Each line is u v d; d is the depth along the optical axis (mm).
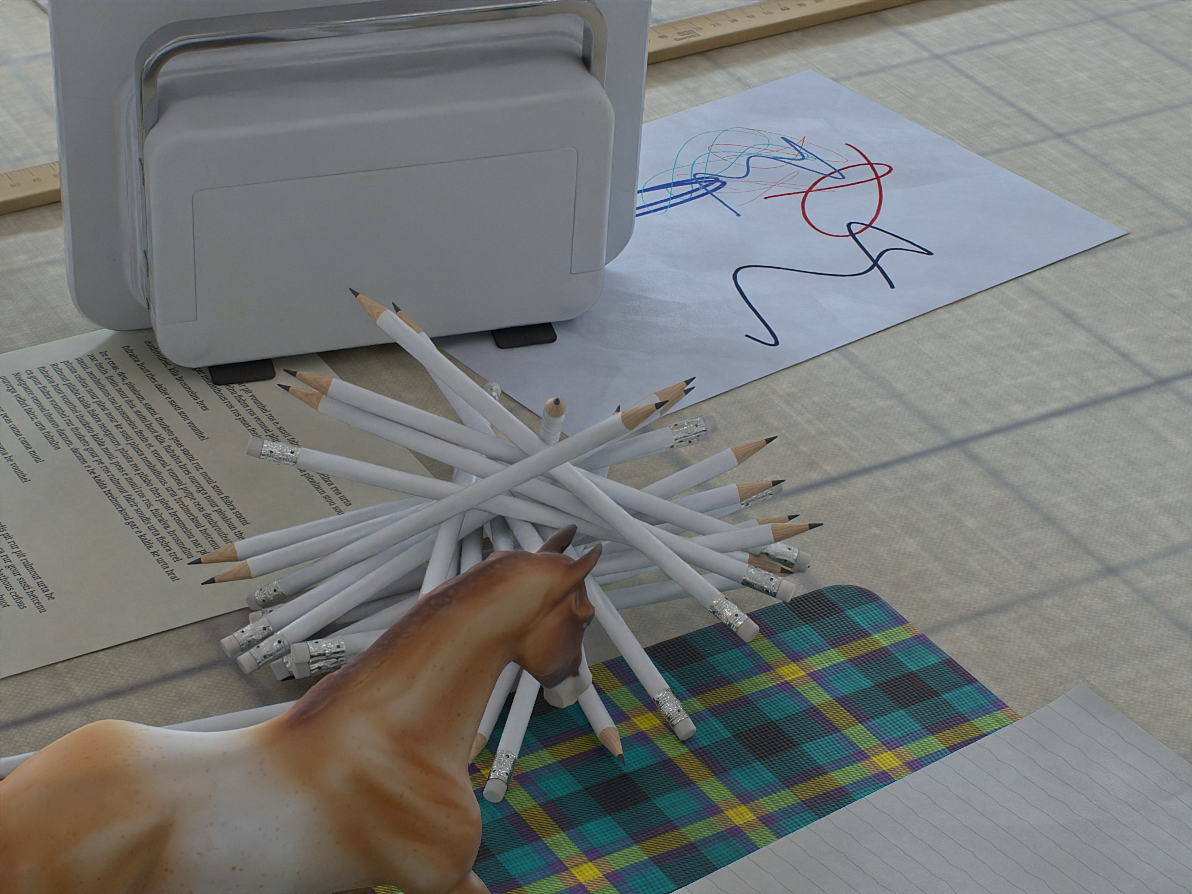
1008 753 1002
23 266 1287
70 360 1218
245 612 1072
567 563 828
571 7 1163
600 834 965
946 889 943
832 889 943
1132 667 1049
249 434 1172
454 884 826
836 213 1335
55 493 1135
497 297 1219
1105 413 1194
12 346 1229
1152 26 1512
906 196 1350
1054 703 1025
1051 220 1332
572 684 847
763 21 1495
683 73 1459
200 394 1197
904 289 1277
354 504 1130
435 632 809
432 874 818
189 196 1148
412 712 808
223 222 1159
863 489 1144
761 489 1051
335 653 1015
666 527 1067
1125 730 1014
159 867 790
